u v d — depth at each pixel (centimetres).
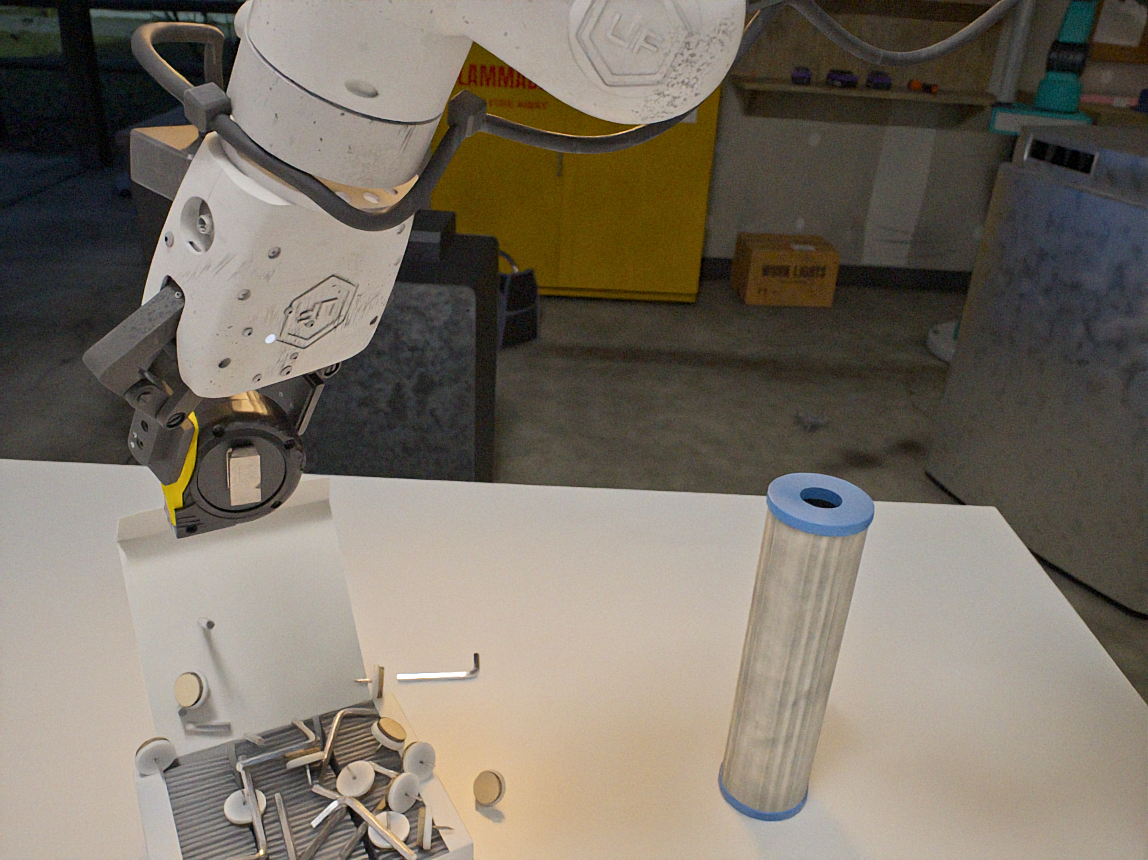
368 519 97.9
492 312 196.7
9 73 970.1
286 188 33.7
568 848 62.7
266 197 33.5
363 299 41.5
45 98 800.8
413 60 31.3
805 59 387.6
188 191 34.7
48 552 89.3
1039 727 75.5
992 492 237.7
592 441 276.3
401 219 35.7
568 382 314.3
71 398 282.2
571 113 353.8
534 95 351.2
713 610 87.2
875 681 79.5
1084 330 206.8
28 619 80.3
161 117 410.3
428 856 54.6
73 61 543.8
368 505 100.4
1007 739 74.1
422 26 30.5
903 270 430.7
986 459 238.5
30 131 681.0
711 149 361.2
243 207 33.4
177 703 59.9
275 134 32.6
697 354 344.1
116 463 248.7
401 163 34.6
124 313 349.1
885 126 402.1
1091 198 200.9
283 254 35.2
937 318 398.4
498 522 98.8
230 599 62.2
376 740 62.3
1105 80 394.6
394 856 54.5
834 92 365.2
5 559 87.8
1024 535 229.7
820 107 398.2
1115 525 207.7
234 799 56.1
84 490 99.7
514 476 254.8
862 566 95.2
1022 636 86.2
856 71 390.0
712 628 84.8
